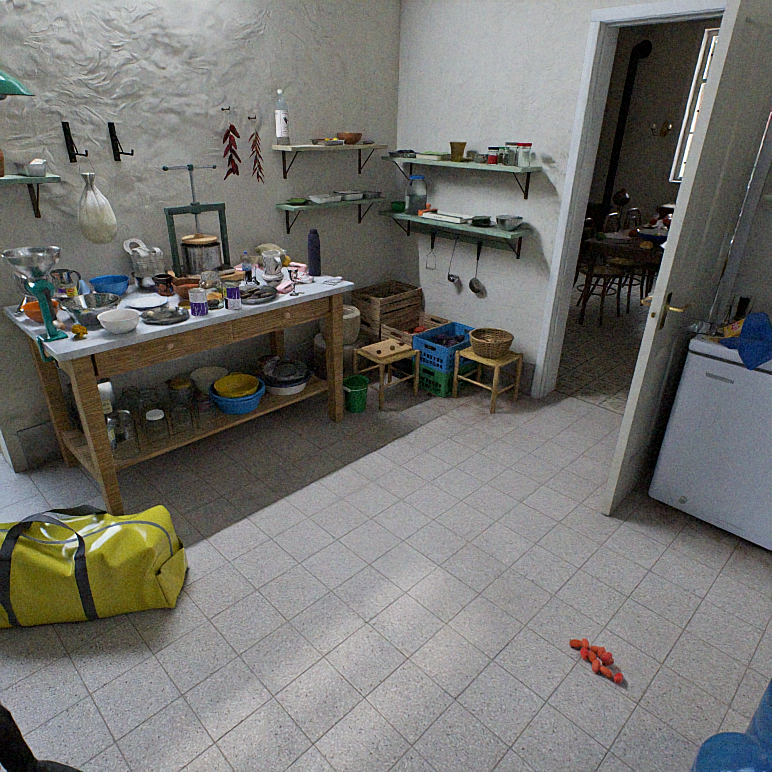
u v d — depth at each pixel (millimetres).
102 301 2481
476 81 3348
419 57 3583
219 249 2947
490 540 2451
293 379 3166
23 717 1708
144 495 2692
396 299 3967
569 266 3386
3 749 1299
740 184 2464
